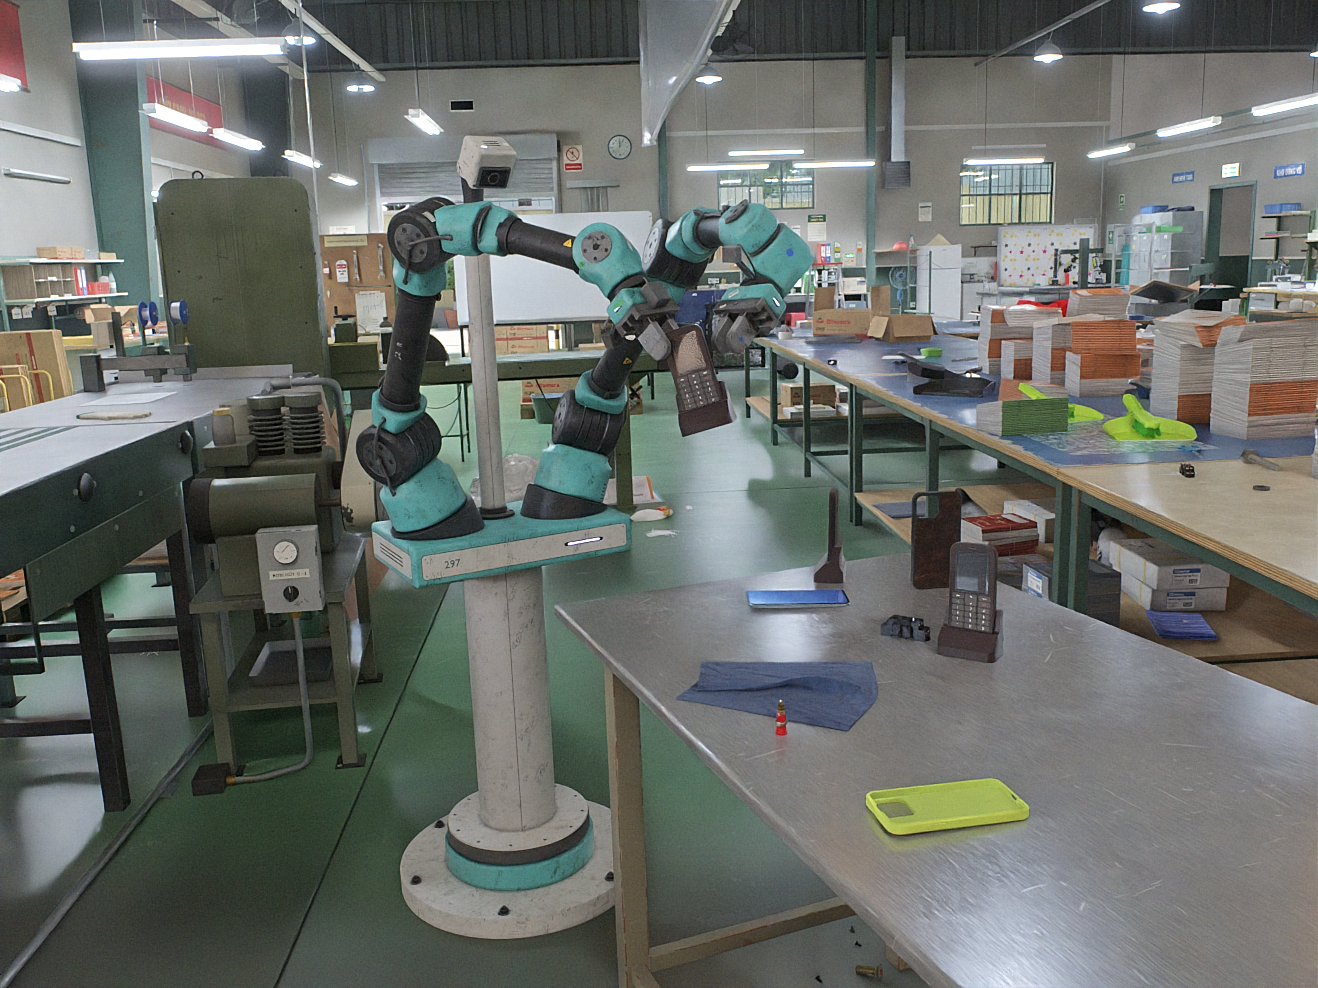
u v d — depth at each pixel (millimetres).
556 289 10744
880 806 1124
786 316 17754
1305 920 907
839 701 1390
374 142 17019
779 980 2103
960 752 1239
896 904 953
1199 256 15536
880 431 8566
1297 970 845
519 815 2408
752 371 13404
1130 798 1121
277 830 2735
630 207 17813
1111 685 1412
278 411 3364
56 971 2196
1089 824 1074
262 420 3339
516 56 17363
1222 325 3639
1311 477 2795
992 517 4306
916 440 8101
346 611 4286
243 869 2559
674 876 2474
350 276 7969
